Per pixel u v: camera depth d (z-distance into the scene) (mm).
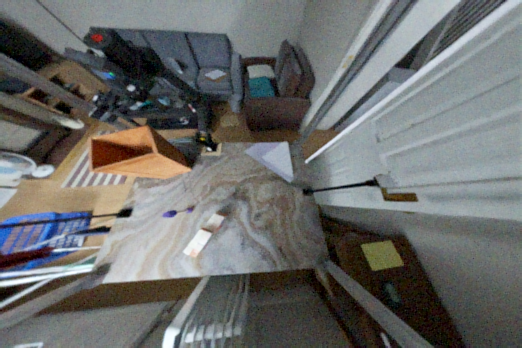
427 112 395
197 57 1675
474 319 401
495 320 364
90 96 1891
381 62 967
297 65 1216
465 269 413
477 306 394
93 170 392
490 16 312
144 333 674
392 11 247
